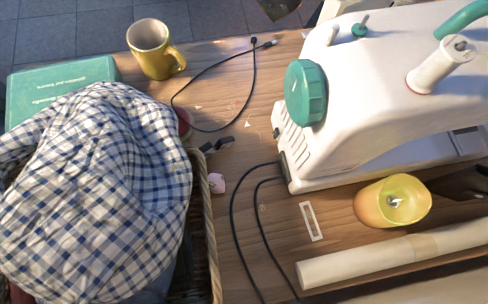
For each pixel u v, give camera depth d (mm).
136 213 286
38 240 248
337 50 264
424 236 442
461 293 397
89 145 294
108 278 265
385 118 236
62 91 488
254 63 588
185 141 524
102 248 266
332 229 473
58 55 1486
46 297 249
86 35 1540
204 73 581
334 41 268
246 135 532
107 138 306
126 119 358
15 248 240
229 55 599
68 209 264
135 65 583
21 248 241
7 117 467
